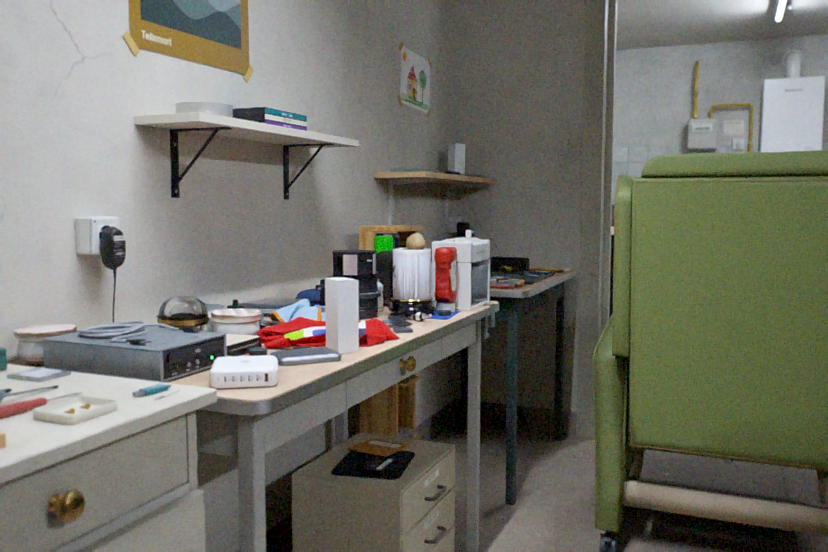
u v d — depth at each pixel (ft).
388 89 8.909
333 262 6.008
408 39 9.397
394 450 6.687
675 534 7.623
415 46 9.609
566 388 10.862
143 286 5.293
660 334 6.710
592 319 10.624
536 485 8.950
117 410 3.052
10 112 4.271
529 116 10.755
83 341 3.958
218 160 6.013
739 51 19.245
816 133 17.857
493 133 10.981
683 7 15.985
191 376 3.947
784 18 16.902
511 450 8.308
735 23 17.375
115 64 4.980
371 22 8.433
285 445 7.090
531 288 8.180
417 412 10.121
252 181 6.450
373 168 8.613
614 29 10.481
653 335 6.736
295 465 7.269
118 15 4.989
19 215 4.349
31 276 4.439
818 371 6.260
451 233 11.102
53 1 4.512
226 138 6.098
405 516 5.876
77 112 4.707
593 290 10.586
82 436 2.715
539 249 10.853
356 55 8.129
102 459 2.931
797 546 7.361
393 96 9.046
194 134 5.735
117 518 3.024
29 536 2.633
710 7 15.980
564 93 10.537
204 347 4.035
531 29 10.645
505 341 11.163
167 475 3.278
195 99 5.731
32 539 2.645
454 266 6.289
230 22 6.080
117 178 5.033
